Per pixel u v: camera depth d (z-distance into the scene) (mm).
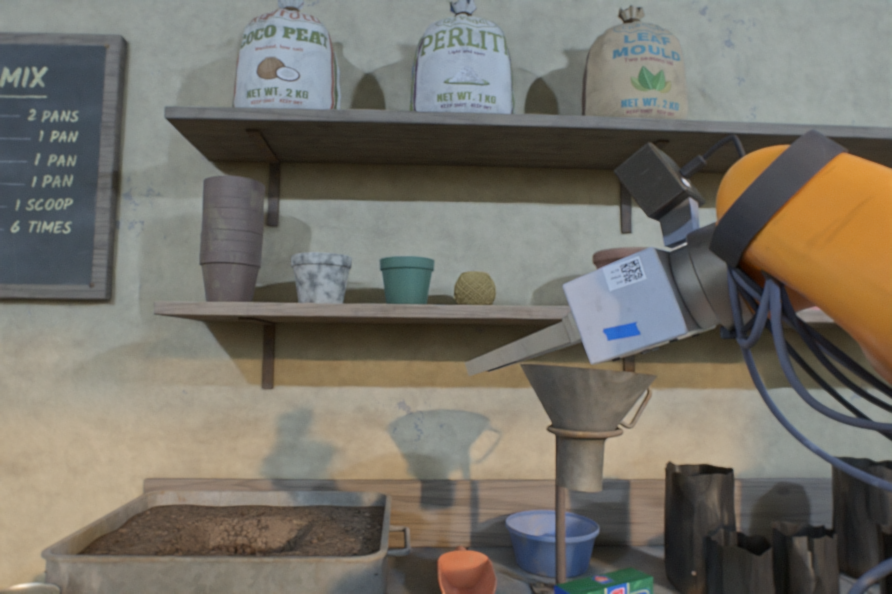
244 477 1216
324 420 1232
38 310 1223
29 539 1186
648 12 1338
